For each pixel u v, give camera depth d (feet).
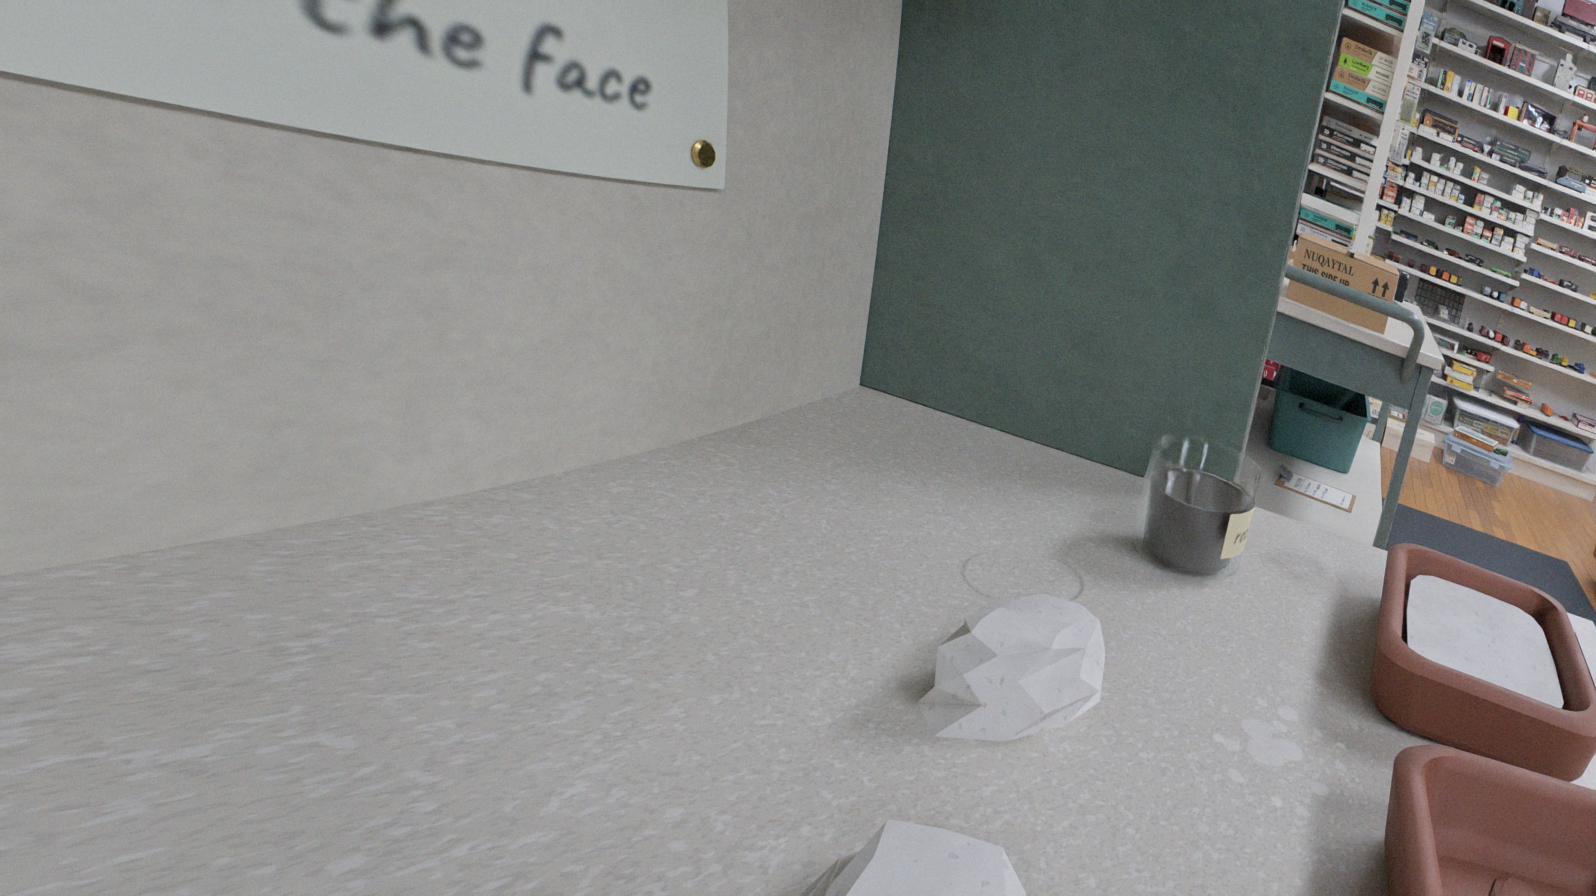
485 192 1.067
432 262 1.048
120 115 0.915
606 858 0.756
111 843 0.763
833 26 1.451
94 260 0.925
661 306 1.262
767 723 0.906
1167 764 1.040
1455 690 1.240
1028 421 1.790
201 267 0.954
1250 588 1.531
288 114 0.955
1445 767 1.044
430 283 1.051
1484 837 1.058
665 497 1.212
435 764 0.815
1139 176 1.691
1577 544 14.284
